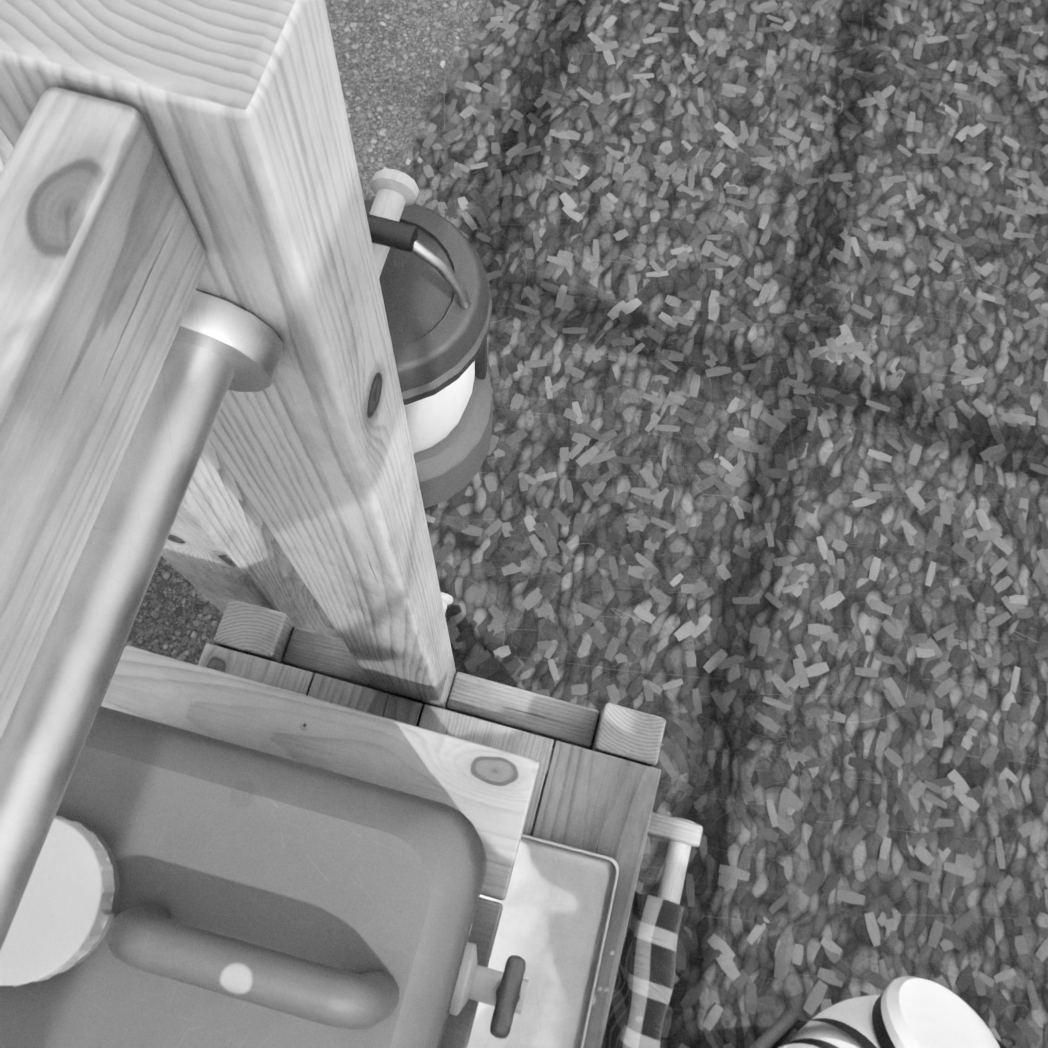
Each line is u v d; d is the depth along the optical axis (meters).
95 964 0.559
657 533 2.022
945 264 2.253
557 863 1.030
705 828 1.842
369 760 0.834
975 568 2.024
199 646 1.916
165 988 0.557
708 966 1.767
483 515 2.022
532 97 2.361
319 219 0.297
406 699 1.080
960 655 1.963
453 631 1.942
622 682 1.924
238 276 0.305
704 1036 1.731
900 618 1.984
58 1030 0.548
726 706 1.914
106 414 0.258
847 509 2.055
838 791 1.872
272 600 1.240
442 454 0.635
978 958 1.788
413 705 1.078
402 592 0.639
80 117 0.235
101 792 0.589
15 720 0.285
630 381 2.131
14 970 0.533
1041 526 2.057
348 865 0.581
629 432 2.093
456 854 0.590
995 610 1.997
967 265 2.255
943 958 1.786
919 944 1.792
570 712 1.121
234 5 0.241
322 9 0.258
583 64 2.397
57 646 0.292
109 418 0.260
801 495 2.061
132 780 0.592
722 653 1.947
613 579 1.987
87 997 0.554
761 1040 0.644
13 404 0.217
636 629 1.958
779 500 2.056
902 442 2.108
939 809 1.869
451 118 2.333
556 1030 0.980
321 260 0.308
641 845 1.041
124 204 0.240
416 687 1.003
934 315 2.210
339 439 0.411
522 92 2.364
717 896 1.805
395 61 2.380
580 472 2.060
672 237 2.250
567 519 2.023
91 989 0.555
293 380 0.367
